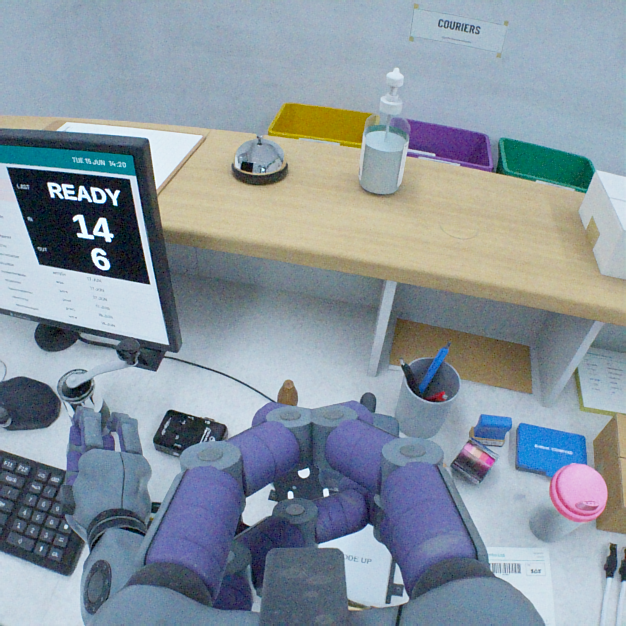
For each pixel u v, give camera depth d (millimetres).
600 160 1989
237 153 750
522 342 901
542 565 623
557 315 813
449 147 2067
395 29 1810
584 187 1948
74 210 559
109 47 2045
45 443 706
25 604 545
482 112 1974
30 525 598
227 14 1877
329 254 663
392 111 672
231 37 1945
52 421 729
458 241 693
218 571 129
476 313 901
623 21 1571
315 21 1845
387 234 692
